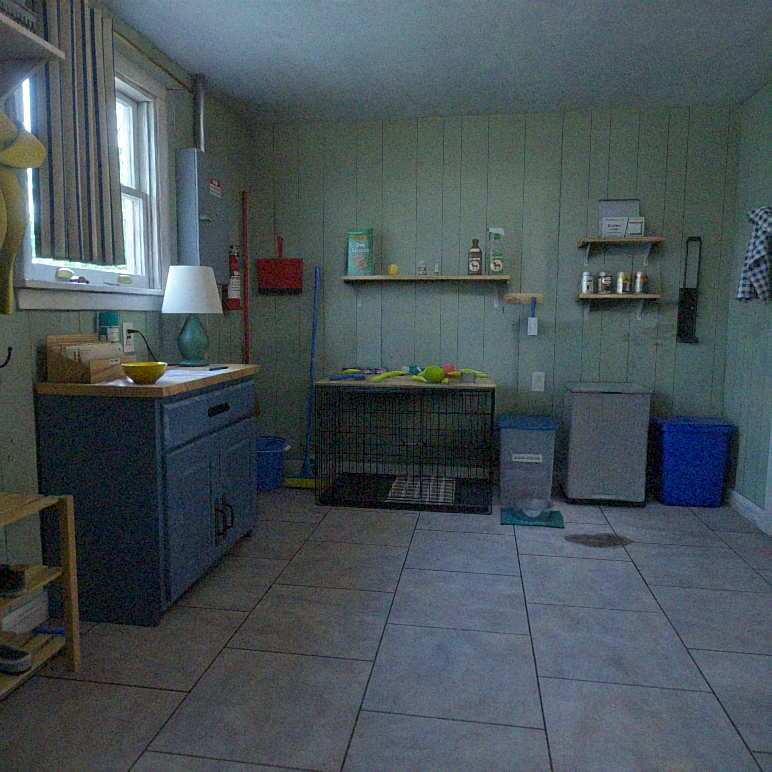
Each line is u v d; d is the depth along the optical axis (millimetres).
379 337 3814
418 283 3743
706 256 3482
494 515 3194
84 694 1677
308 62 2858
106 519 2019
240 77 3046
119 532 2017
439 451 3832
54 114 1861
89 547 2040
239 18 2435
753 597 2282
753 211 2940
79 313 2237
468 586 2358
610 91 3201
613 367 3621
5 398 1896
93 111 2054
